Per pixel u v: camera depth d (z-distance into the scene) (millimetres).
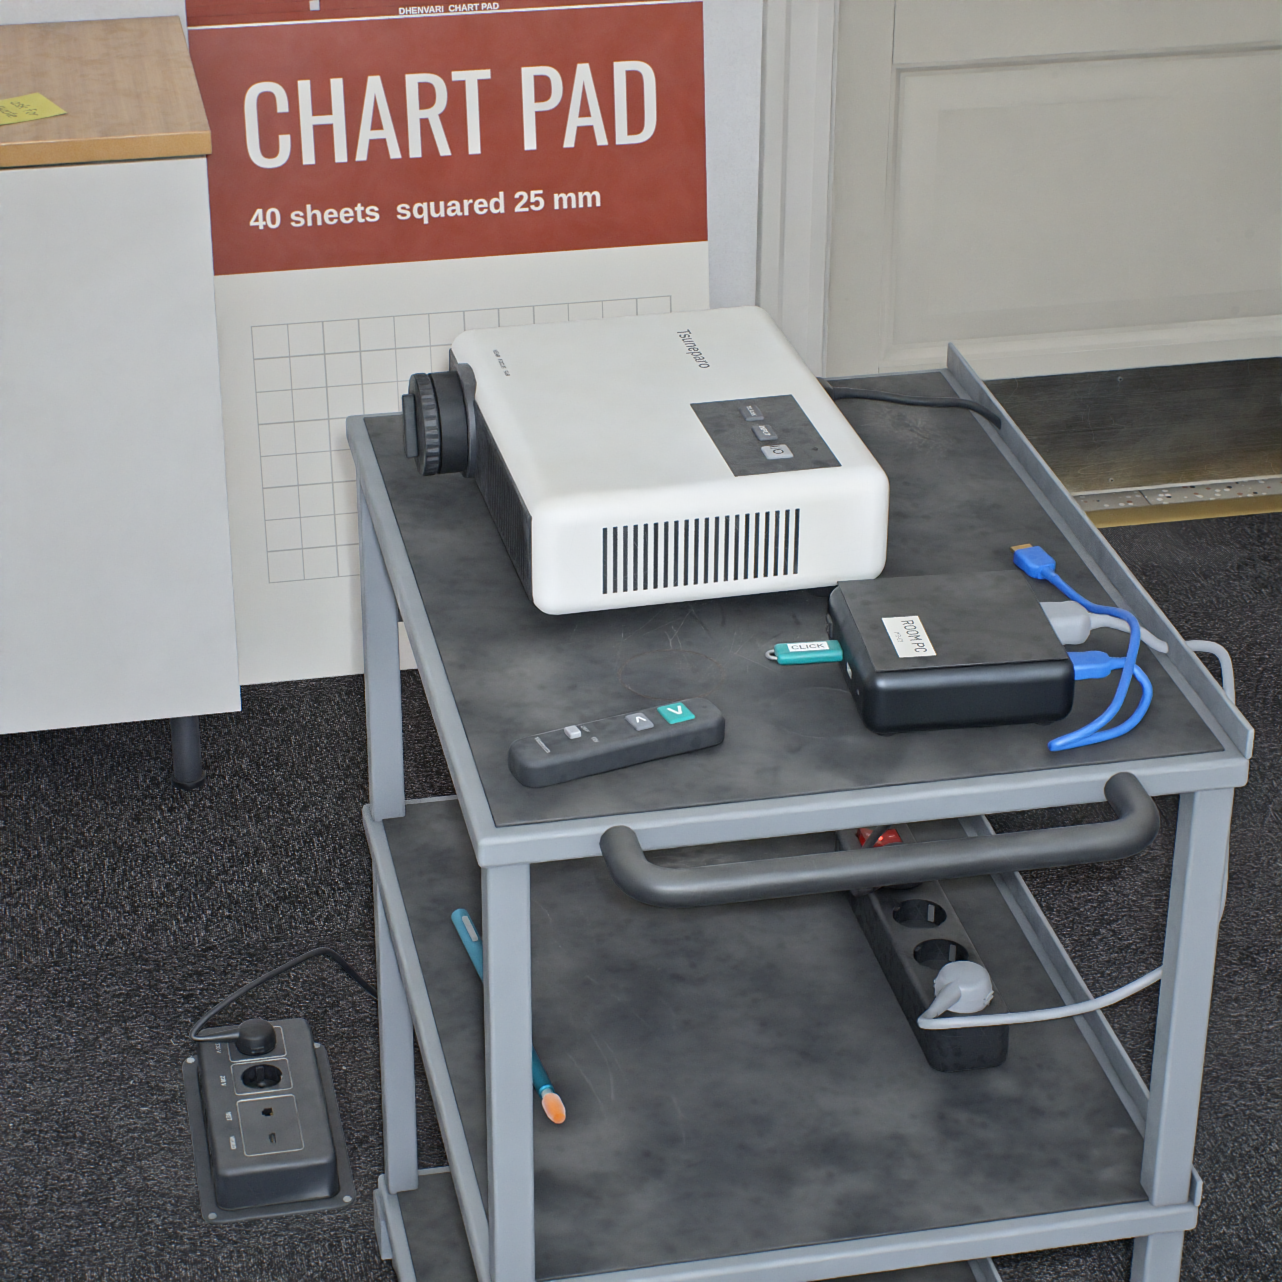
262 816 3384
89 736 3537
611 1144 2009
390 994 2444
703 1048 2104
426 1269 2449
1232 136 3907
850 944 2217
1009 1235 1937
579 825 1734
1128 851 1736
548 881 2289
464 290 3549
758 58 3557
